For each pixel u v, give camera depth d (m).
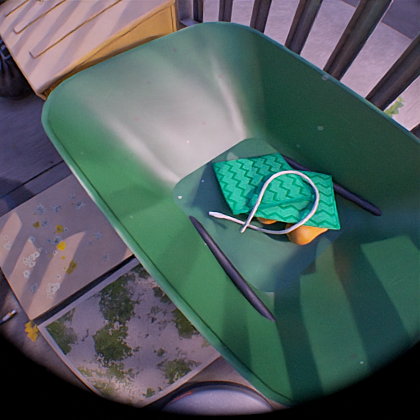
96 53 0.699
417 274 0.416
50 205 0.919
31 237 0.855
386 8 0.459
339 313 0.438
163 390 0.645
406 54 0.499
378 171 0.568
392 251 0.501
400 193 0.550
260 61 0.660
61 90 0.514
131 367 0.676
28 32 0.754
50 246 0.845
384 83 0.592
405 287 0.408
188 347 0.716
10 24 0.800
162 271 0.357
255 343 0.368
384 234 0.556
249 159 0.702
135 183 0.582
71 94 0.526
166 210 0.598
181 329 0.742
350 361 0.336
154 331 0.735
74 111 0.528
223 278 0.512
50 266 0.812
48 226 0.879
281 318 0.480
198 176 0.683
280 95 0.665
